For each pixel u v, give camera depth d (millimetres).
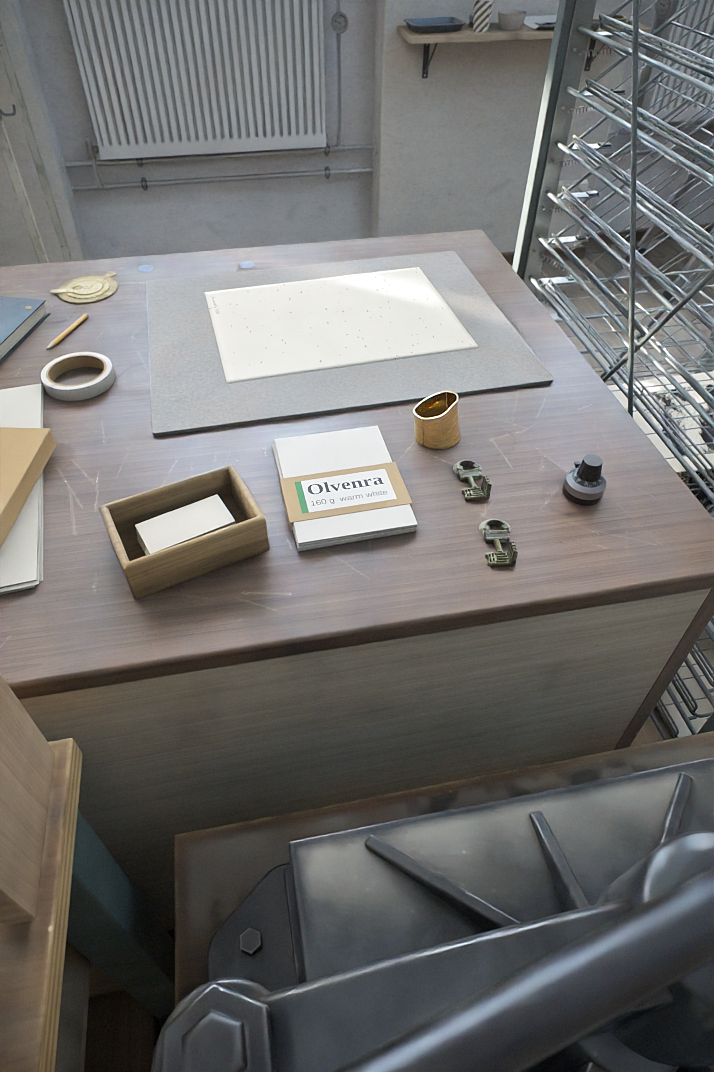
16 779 484
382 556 730
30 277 1184
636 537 751
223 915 702
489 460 842
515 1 2523
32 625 664
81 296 1128
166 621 668
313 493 778
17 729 498
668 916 210
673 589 719
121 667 632
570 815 603
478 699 814
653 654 819
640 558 729
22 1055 431
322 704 752
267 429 884
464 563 723
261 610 678
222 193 2930
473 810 606
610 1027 367
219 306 1100
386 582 704
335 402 917
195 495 756
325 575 711
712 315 2925
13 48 2339
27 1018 444
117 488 804
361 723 800
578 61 1123
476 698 811
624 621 750
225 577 708
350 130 2852
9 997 452
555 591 697
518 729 896
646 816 603
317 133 2741
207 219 2994
